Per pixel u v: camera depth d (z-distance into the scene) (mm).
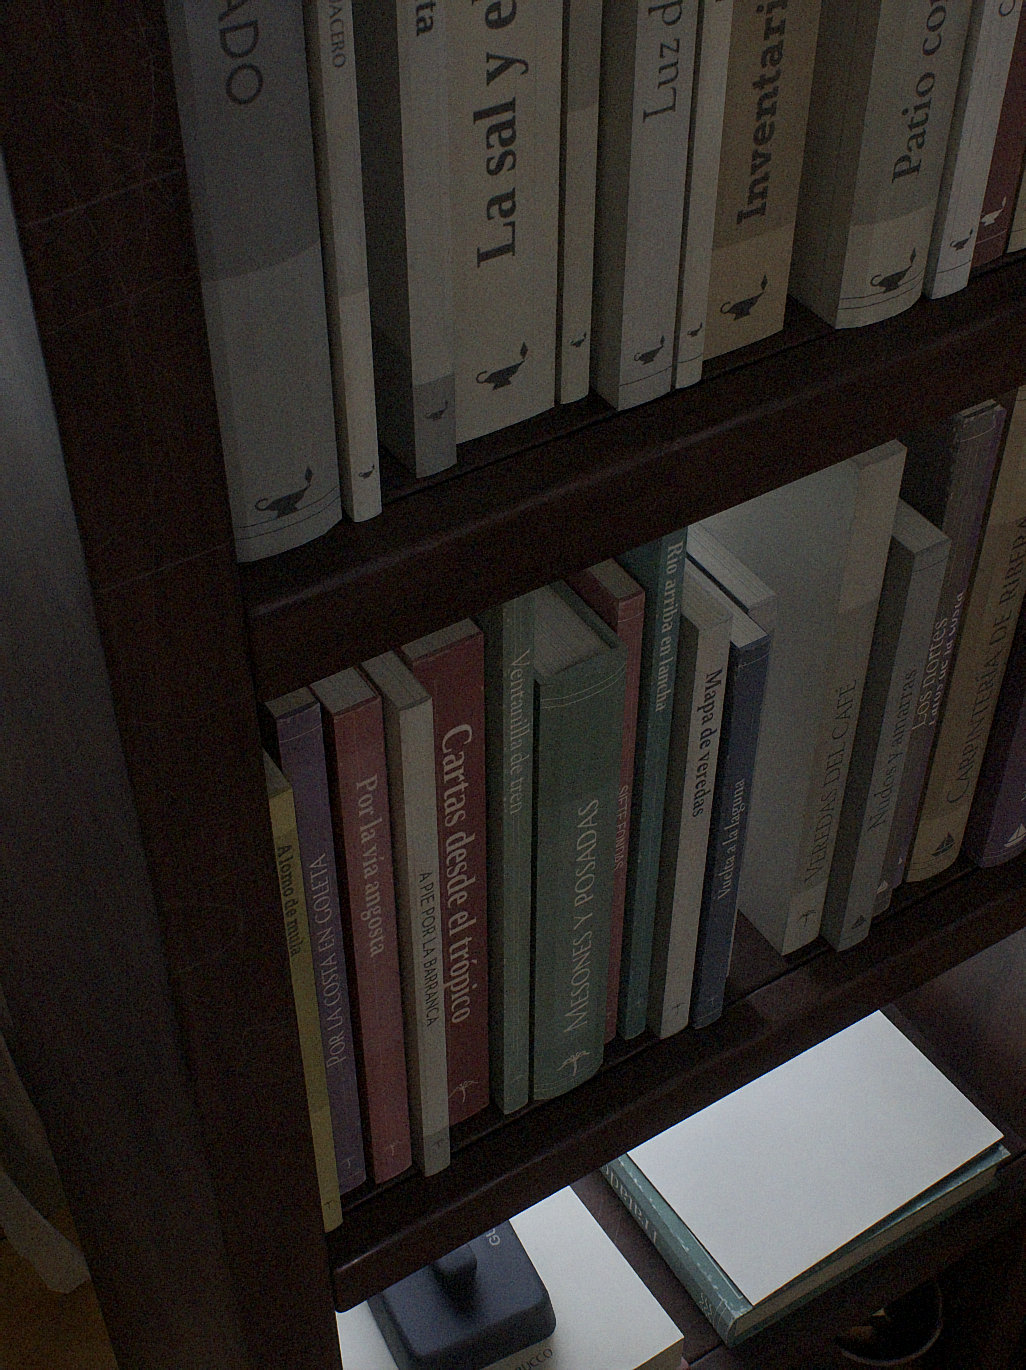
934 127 424
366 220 382
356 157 344
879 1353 1036
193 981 440
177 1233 599
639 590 489
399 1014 535
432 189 365
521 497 406
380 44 348
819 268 448
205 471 350
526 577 420
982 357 463
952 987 902
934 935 656
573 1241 833
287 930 472
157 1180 592
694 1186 851
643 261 403
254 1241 526
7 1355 1172
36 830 531
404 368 394
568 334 417
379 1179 585
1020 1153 897
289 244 347
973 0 412
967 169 438
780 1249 829
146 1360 863
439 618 412
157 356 329
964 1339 1028
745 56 392
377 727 454
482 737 489
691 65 378
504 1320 782
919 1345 995
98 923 498
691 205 402
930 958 662
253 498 380
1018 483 549
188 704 384
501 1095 599
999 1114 909
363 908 494
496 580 415
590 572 494
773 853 626
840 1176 855
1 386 354
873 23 400
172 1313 697
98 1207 786
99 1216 797
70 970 581
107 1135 661
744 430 430
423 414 400
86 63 289
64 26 283
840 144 424
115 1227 757
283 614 385
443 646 460
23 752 498
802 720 578
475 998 563
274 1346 569
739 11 384
